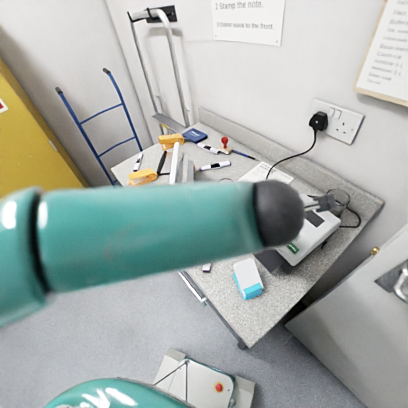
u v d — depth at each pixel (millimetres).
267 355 1111
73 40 1186
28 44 1068
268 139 776
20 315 105
